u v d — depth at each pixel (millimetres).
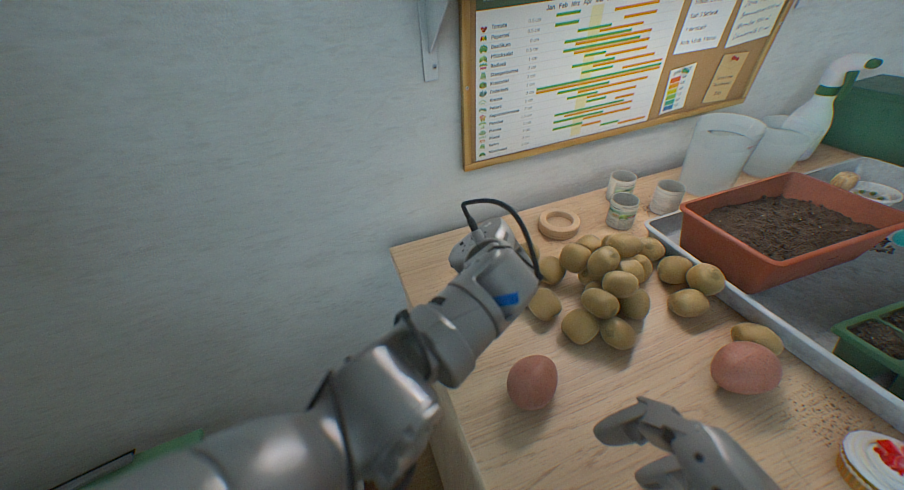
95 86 497
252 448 186
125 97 511
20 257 576
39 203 546
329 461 215
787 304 630
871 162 865
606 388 530
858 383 504
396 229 781
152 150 553
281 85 562
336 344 905
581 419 499
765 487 261
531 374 484
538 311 602
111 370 727
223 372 825
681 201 855
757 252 589
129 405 785
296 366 896
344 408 245
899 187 838
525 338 595
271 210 661
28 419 725
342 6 536
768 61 902
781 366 501
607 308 553
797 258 577
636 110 826
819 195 726
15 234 558
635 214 772
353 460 222
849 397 521
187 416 858
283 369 886
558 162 841
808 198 740
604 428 358
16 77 473
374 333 932
